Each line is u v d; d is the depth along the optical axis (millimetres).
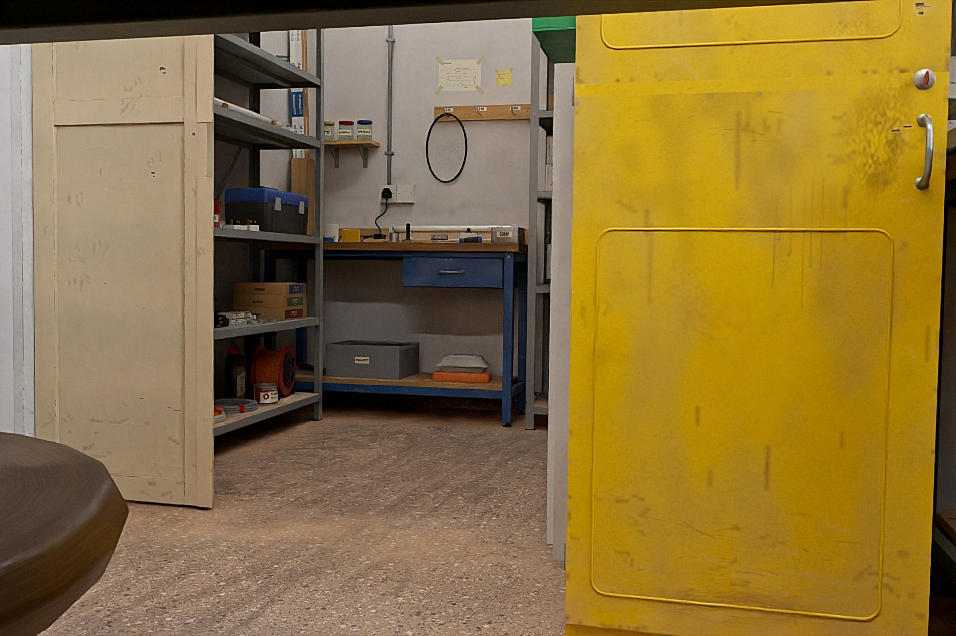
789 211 1499
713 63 1517
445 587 1953
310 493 2744
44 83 2596
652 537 1574
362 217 4507
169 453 2568
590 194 1574
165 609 1807
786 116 1494
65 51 2592
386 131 4459
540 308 4317
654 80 1541
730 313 1528
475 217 4372
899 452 1475
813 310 1497
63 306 2629
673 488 1562
